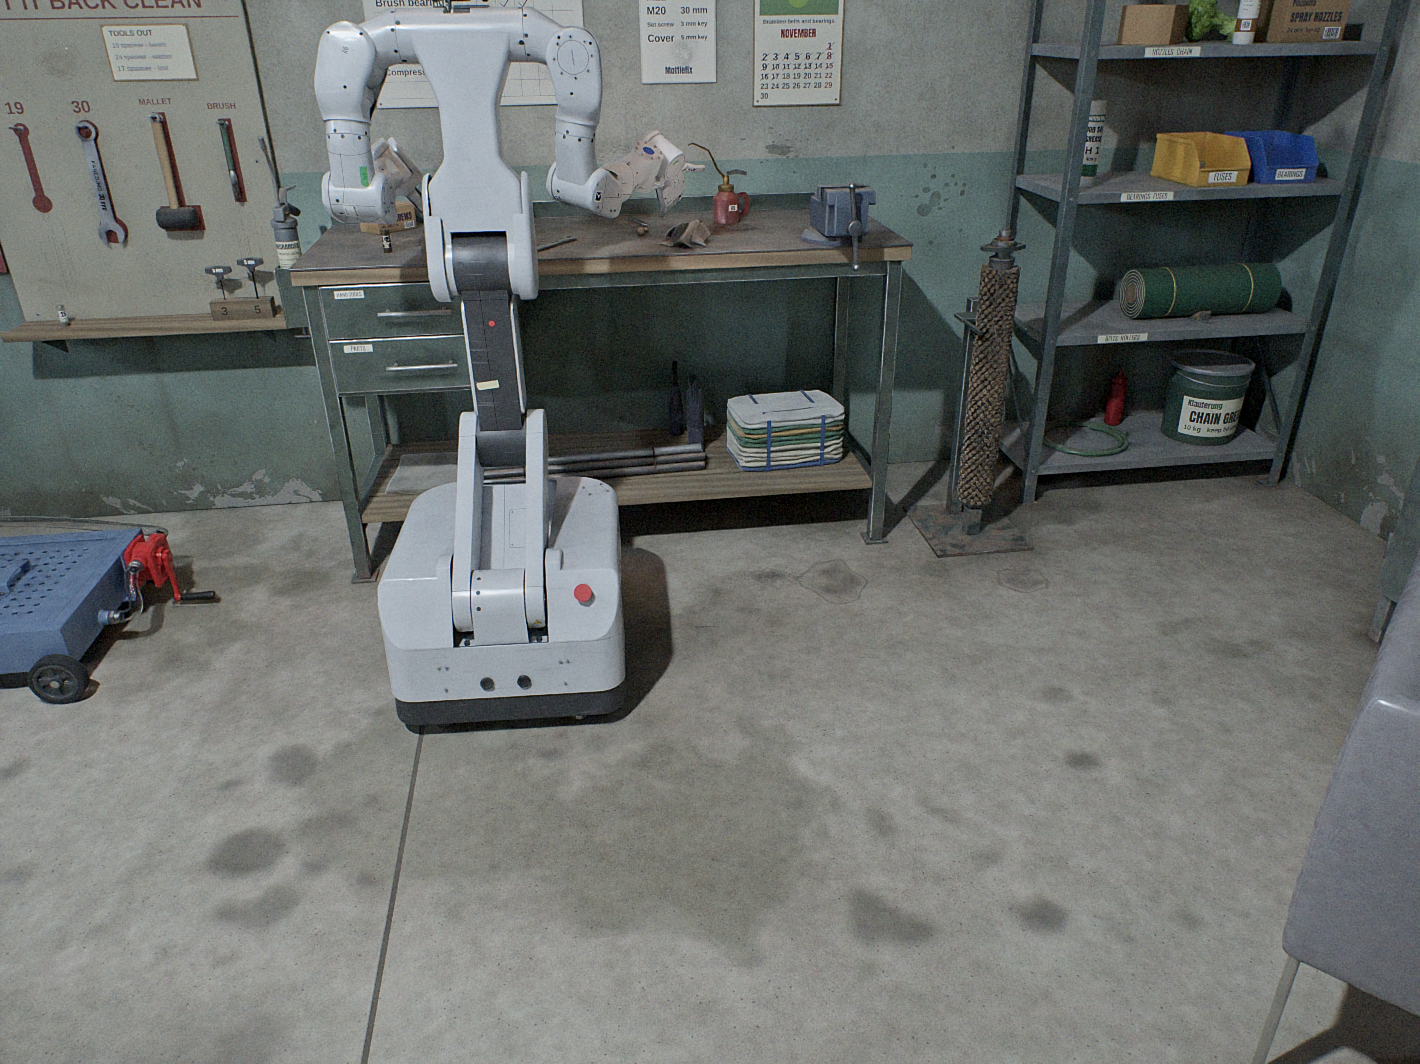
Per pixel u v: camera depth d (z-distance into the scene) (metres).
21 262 2.960
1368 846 1.275
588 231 2.930
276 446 3.346
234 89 2.842
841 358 3.412
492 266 2.171
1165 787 2.144
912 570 2.982
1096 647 2.614
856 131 3.162
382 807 2.116
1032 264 3.430
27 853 2.010
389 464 3.210
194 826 2.072
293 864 1.976
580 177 2.205
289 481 3.404
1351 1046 1.607
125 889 1.924
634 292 3.286
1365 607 2.772
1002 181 3.293
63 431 3.229
